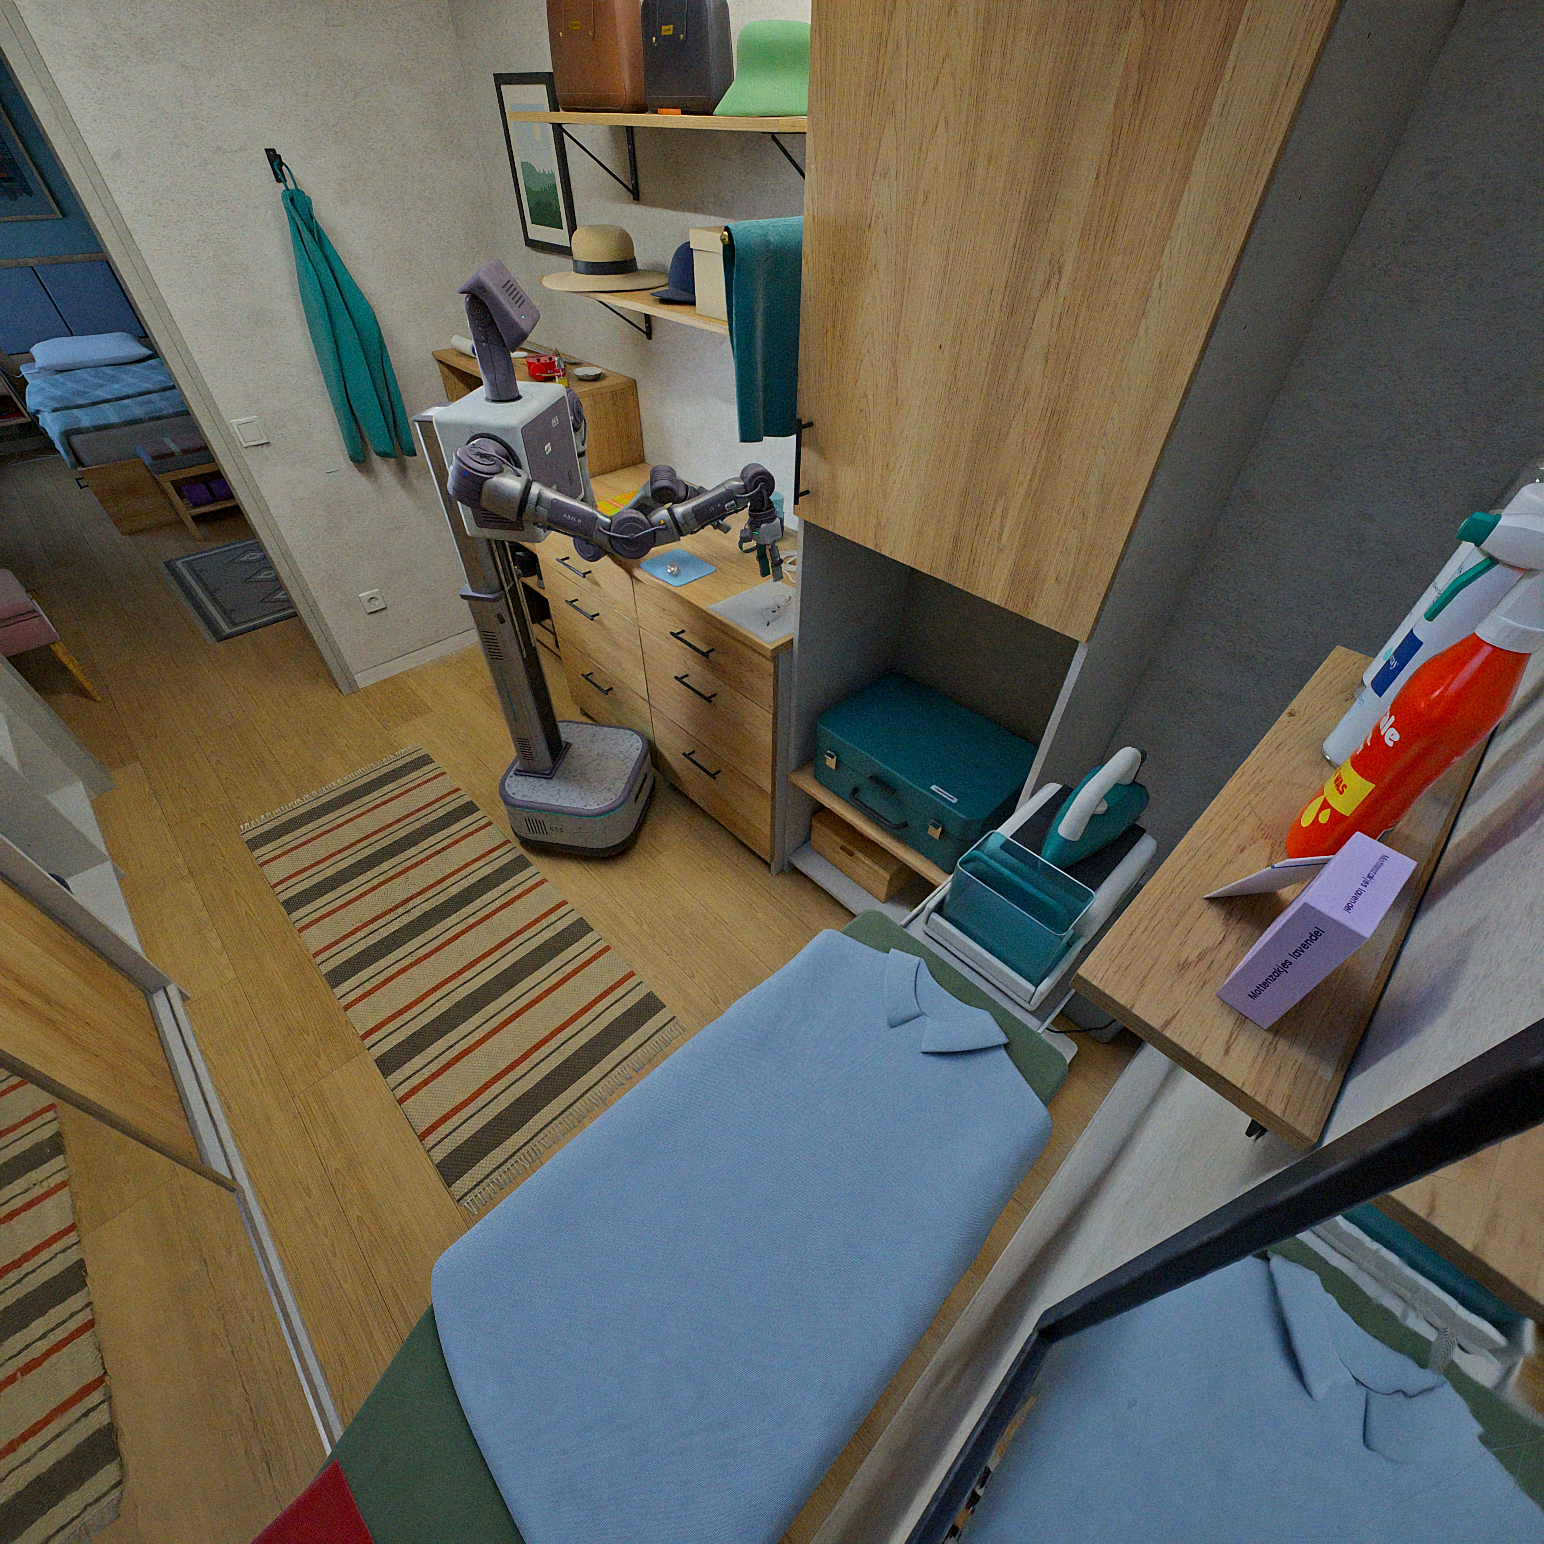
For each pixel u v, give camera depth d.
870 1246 0.796
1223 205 0.750
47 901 1.594
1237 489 1.249
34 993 1.335
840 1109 0.906
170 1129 1.506
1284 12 0.655
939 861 1.719
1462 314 0.961
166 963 2.045
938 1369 1.223
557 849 2.318
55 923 1.605
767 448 2.047
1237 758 1.483
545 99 1.996
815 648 1.748
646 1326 0.742
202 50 1.840
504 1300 0.756
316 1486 0.654
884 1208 0.824
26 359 4.746
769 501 1.564
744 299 1.162
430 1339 0.735
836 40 0.951
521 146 2.166
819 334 1.197
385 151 2.191
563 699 2.984
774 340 1.255
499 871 2.302
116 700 2.935
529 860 2.344
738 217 1.735
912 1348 0.746
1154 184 0.783
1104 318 0.880
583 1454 0.670
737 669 1.825
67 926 1.637
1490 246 0.916
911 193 0.976
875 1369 0.717
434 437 1.547
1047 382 0.966
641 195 1.930
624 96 1.598
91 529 4.093
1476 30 0.845
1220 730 1.480
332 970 2.031
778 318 1.234
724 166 1.694
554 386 1.595
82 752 2.436
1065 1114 1.773
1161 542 1.115
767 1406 0.695
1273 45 0.670
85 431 3.760
